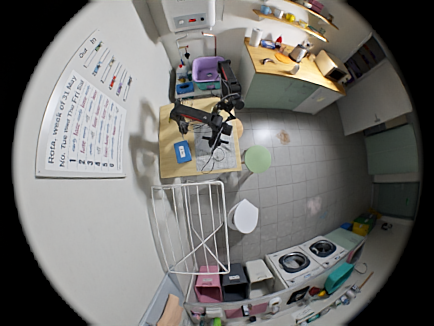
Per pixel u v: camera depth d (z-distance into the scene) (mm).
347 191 1720
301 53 799
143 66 661
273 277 1139
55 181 145
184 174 998
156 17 512
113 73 370
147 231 675
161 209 958
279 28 705
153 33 641
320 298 582
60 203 152
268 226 1676
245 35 895
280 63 939
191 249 1604
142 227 632
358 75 996
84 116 263
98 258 234
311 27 490
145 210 713
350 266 574
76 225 197
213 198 1709
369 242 871
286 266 1154
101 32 157
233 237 1661
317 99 1304
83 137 272
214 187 1722
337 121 1848
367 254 656
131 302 243
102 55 244
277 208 1700
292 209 1698
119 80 433
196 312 700
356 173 1755
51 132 119
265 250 1638
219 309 677
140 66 622
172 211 1200
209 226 1674
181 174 997
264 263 1489
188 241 1567
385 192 1161
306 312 466
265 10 451
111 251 324
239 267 1485
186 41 943
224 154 996
